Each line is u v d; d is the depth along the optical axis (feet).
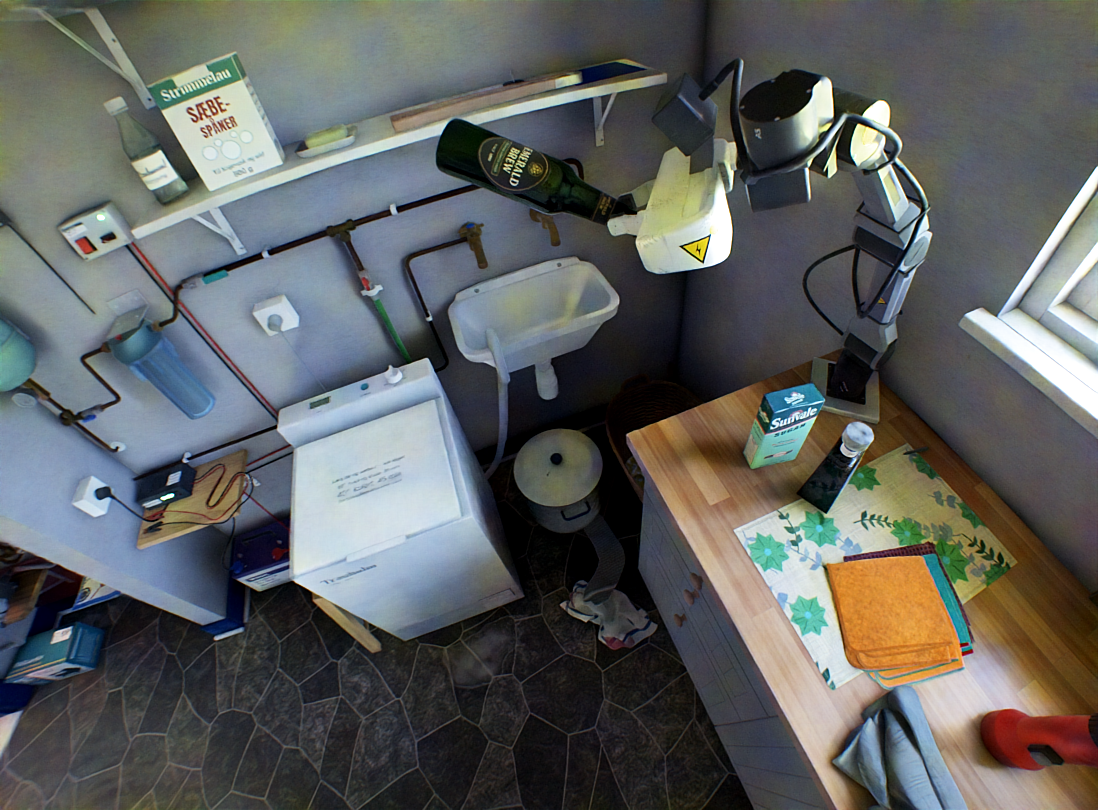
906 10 1.810
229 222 3.056
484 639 4.718
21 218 2.426
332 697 4.425
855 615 1.941
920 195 1.444
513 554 5.342
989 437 2.211
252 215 3.090
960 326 2.065
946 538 2.134
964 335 2.198
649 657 4.405
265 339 3.822
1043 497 1.965
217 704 4.410
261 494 5.158
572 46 3.056
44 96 2.090
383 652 4.716
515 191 1.471
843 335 2.580
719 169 1.391
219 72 2.089
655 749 3.840
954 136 1.868
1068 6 1.280
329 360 4.228
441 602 4.226
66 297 2.879
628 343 5.580
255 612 5.135
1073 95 1.356
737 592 2.152
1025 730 1.374
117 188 2.584
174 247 3.006
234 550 5.129
